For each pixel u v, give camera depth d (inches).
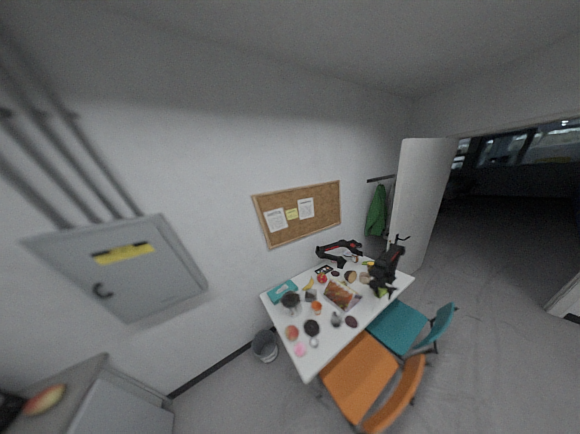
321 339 30.88
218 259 35.54
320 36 25.24
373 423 20.69
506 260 76.28
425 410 33.94
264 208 37.22
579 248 78.28
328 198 48.24
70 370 26.34
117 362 30.88
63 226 20.41
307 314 36.73
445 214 146.25
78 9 17.30
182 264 28.16
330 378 31.46
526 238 92.34
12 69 16.38
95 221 21.89
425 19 24.54
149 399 34.67
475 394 35.31
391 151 59.84
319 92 36.02
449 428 31.33
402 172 40.07
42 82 16.66
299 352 28.85
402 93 50.24
